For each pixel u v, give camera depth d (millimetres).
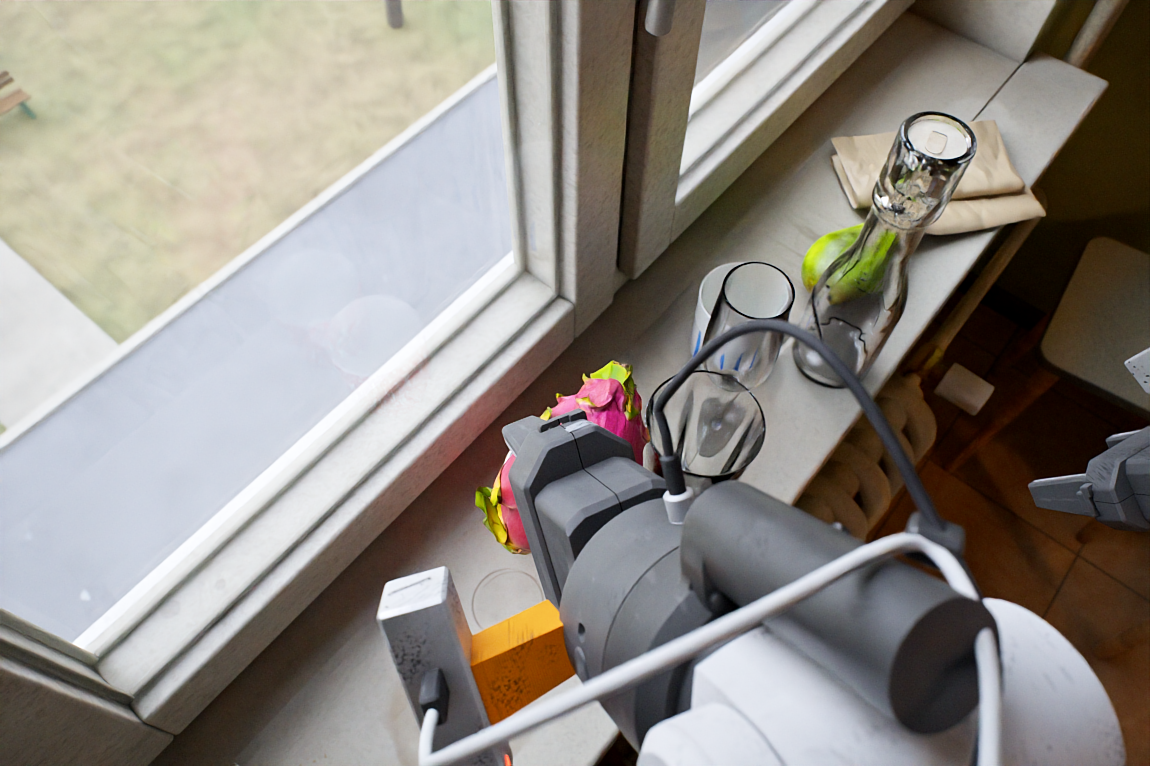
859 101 1028
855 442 1075
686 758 211
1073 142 1638
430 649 305
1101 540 1737
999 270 1236
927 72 1055
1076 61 1080
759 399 818
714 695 236
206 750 655
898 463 226
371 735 662
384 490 658
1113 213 1682
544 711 181
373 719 668
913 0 1046
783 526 242
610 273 770
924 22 1104
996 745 186
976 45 1082
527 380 759
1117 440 691
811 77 905
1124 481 596
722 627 185
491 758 320
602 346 846
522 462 388
